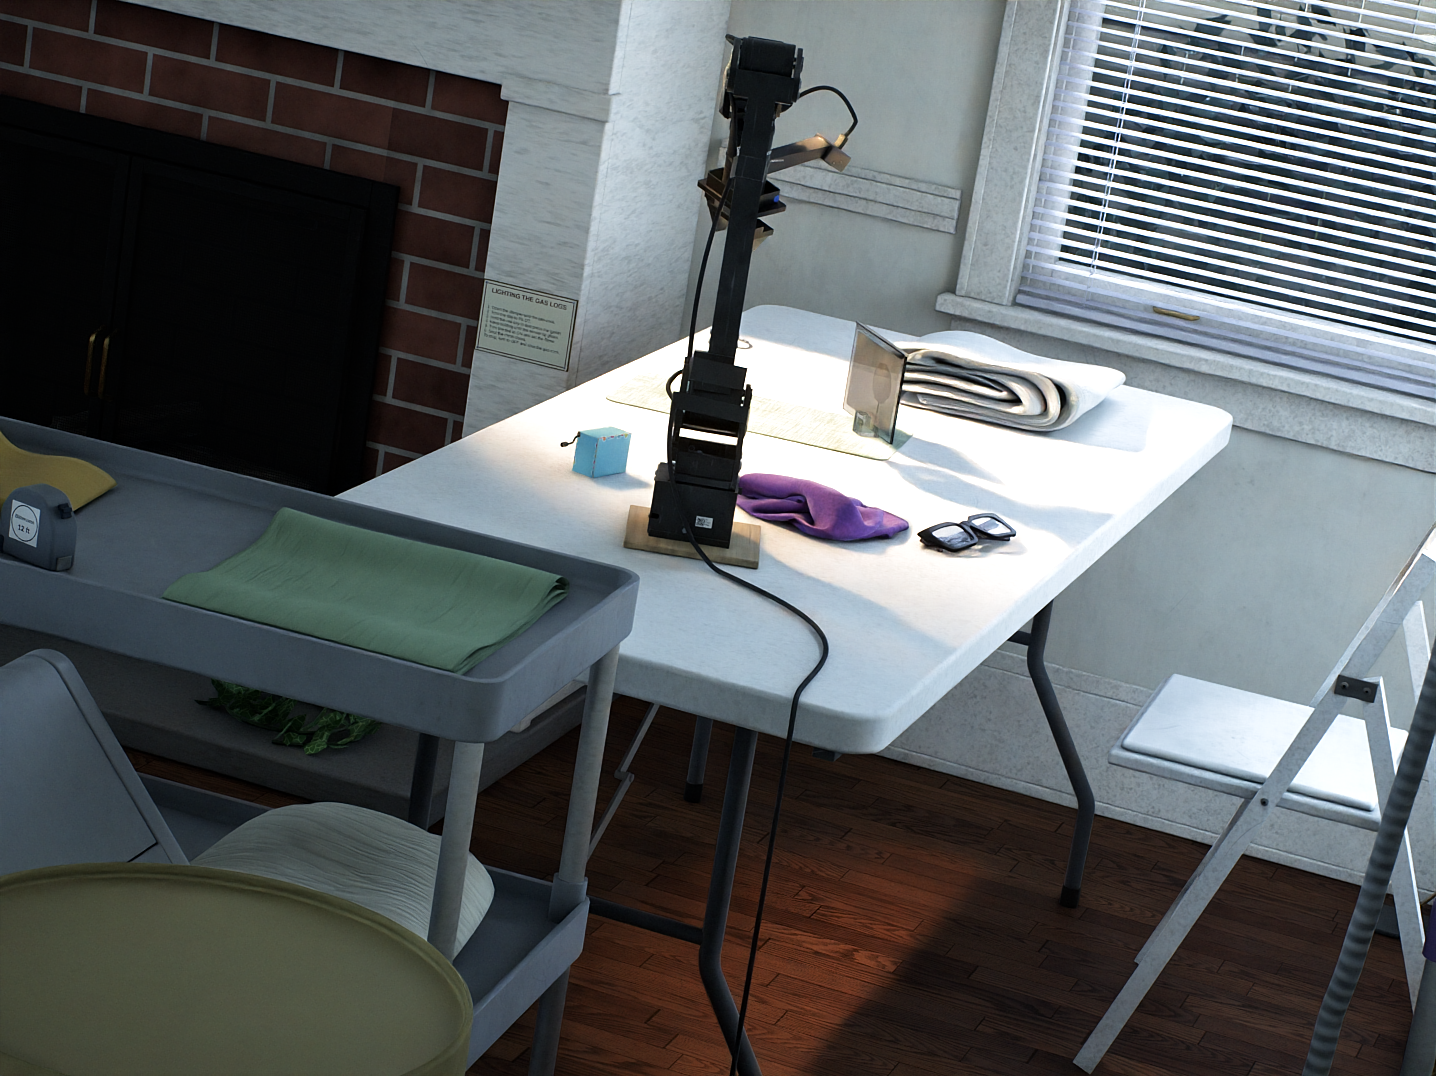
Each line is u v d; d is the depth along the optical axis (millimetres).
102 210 6162
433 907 3242
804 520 4333
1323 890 5630
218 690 5498
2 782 2975
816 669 3790
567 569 3587
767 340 5304
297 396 6107
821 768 5806
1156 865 5618
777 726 3713
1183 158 5561
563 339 5428
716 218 4209
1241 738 4812
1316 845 5690
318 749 5332
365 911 2737
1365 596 5595
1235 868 5663
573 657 3379
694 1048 4671
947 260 5717
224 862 3535
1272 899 5554
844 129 5731
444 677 3174
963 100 5655
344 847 3552
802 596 4064
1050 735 5806
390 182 5515
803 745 5902
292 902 2756
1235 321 5586
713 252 5850
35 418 6291
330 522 3559
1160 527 5686
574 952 3625
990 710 5832
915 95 5680
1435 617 5564
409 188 5506
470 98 5442
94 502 3590
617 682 3765
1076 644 5773
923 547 4344
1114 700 5759
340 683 3205
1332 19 5441
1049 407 4998
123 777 3133
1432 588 5557
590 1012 4728
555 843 5297
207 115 5599
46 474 3569
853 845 5488
